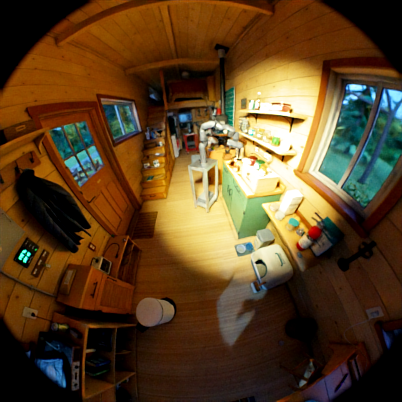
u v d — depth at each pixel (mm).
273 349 665
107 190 1554
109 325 573
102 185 1430
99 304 626
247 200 1202
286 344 670
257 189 1109
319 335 530
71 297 474
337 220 590
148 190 2589
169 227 1997
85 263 865
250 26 623
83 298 507
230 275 1359
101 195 1403
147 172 2656
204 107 4266
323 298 627
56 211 592
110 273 981
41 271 396
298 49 408
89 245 976
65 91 530
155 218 2151
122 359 527
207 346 776
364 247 379
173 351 729
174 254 1618
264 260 1135
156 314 748
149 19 534
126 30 565
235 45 1116
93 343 445
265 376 463
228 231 1876
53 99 439
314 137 662
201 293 1215
